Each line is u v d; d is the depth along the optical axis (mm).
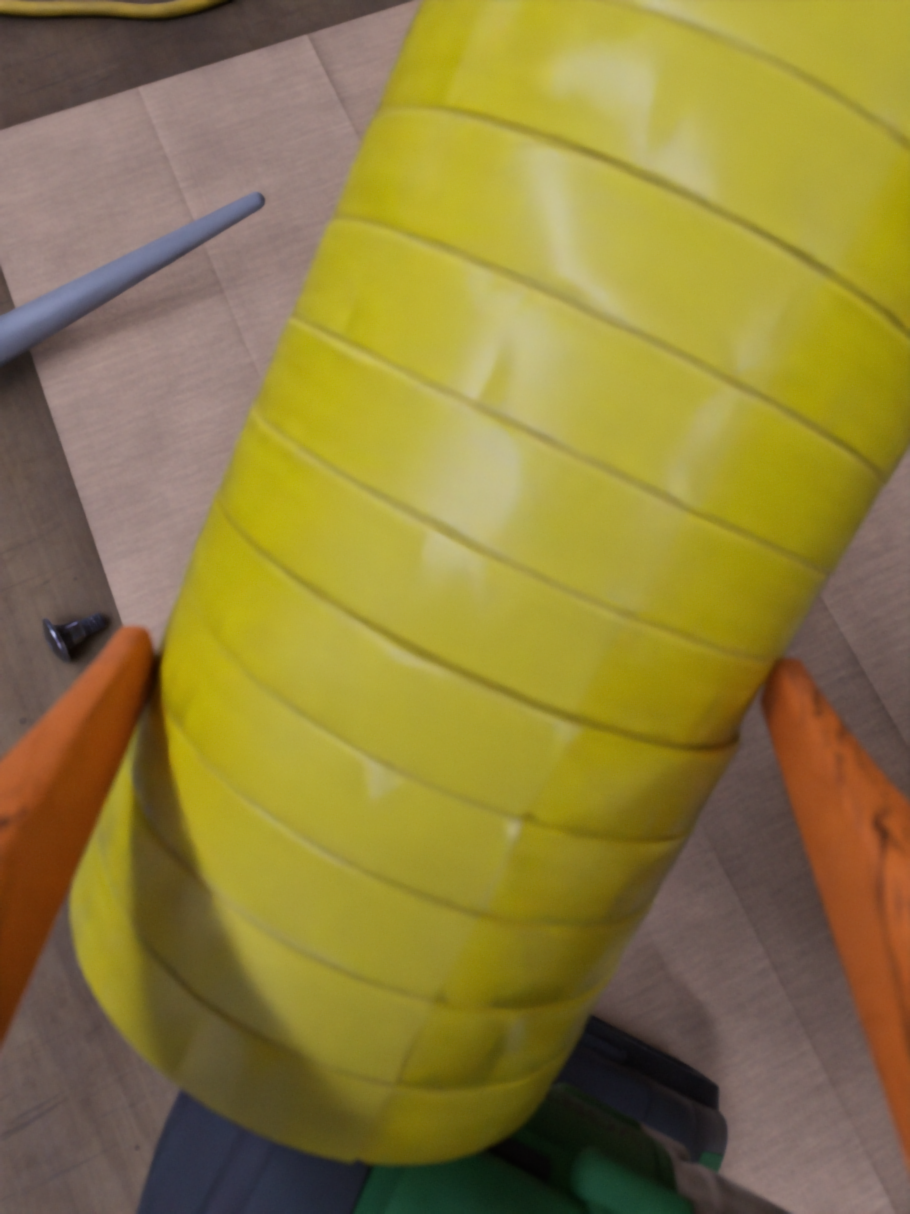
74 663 383
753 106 77
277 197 451
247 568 99
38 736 93
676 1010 343
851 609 391
